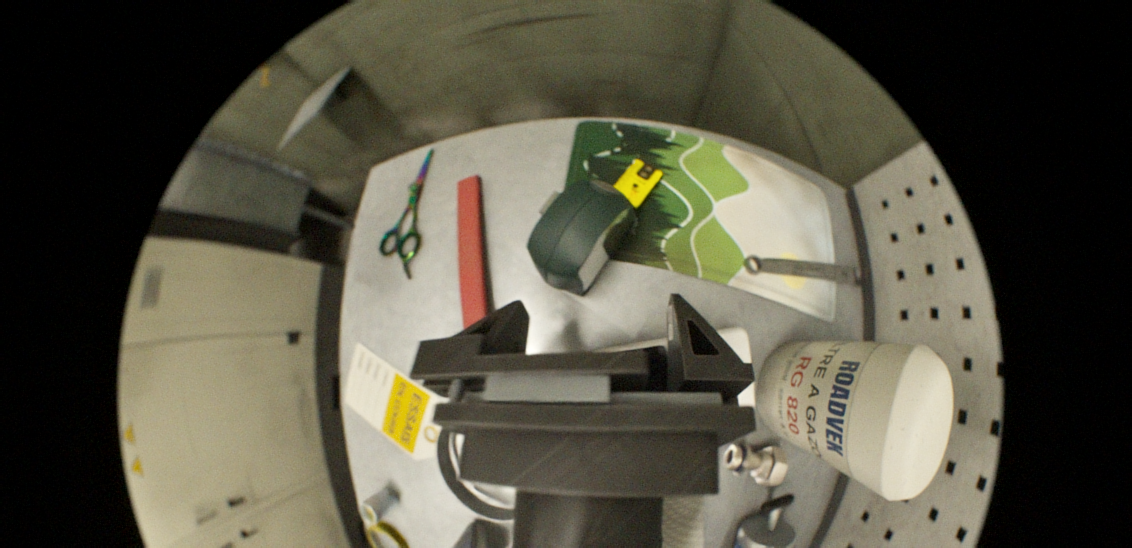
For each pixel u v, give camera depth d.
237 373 0.552
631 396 0.081
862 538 0.112
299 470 0.909
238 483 0.524
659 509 0.080
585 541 0.068
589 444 0.075
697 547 0.186
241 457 0.563
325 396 1.107
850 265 0.139
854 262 0.139
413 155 0.194
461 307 0.198
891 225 0.074
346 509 1.224
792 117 0.146
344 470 1.244
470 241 0.190
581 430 0.074
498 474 0.077
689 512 0.175
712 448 0.067
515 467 0.077
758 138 0.259
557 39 0.267
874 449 0.060
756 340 0.177
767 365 0.169
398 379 0.230
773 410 0.157
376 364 0.232
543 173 0.182
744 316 0.176
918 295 0.066
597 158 0.171
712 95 0.344
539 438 0.078
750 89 0.195
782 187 0.143
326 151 0.516
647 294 0.187
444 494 0.242
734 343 0.164
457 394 0.091
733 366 0.094
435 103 0.483
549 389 0.082
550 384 0.082
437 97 0.456
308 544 0.874
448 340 0.094
